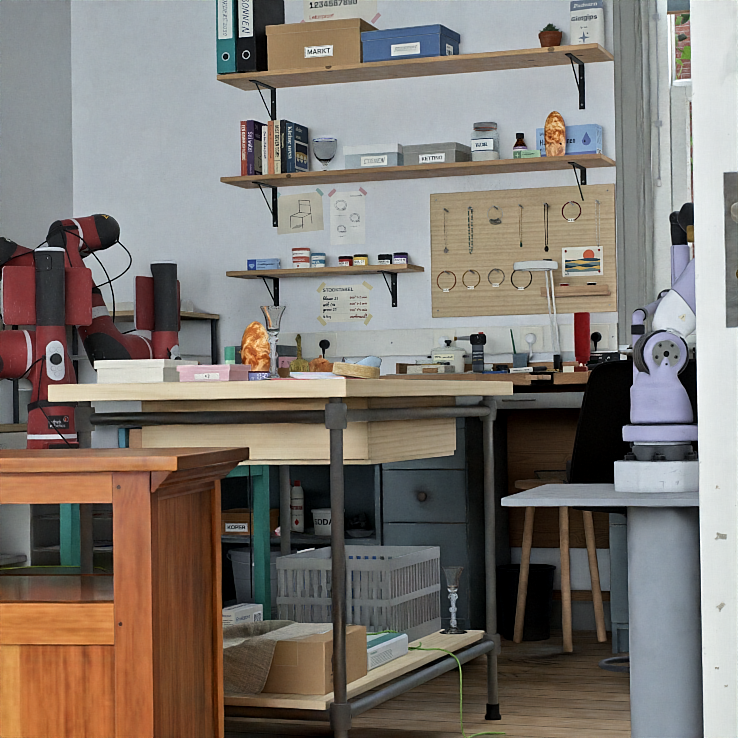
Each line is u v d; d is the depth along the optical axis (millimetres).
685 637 2686
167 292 5439
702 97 2135
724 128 2127
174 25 7043
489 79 6594
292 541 6241
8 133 6742
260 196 6907
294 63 6601
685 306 2713
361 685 3834
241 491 6818
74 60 7196
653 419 2700
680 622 2684
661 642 2684
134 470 2908
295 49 6601
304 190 6844
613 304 6408
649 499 2536
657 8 6502
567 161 6272
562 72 6499
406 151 6504
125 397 3746
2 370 4934
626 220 6396
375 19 6749
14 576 3403
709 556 2126
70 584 3234
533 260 5988
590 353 6262
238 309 6933
